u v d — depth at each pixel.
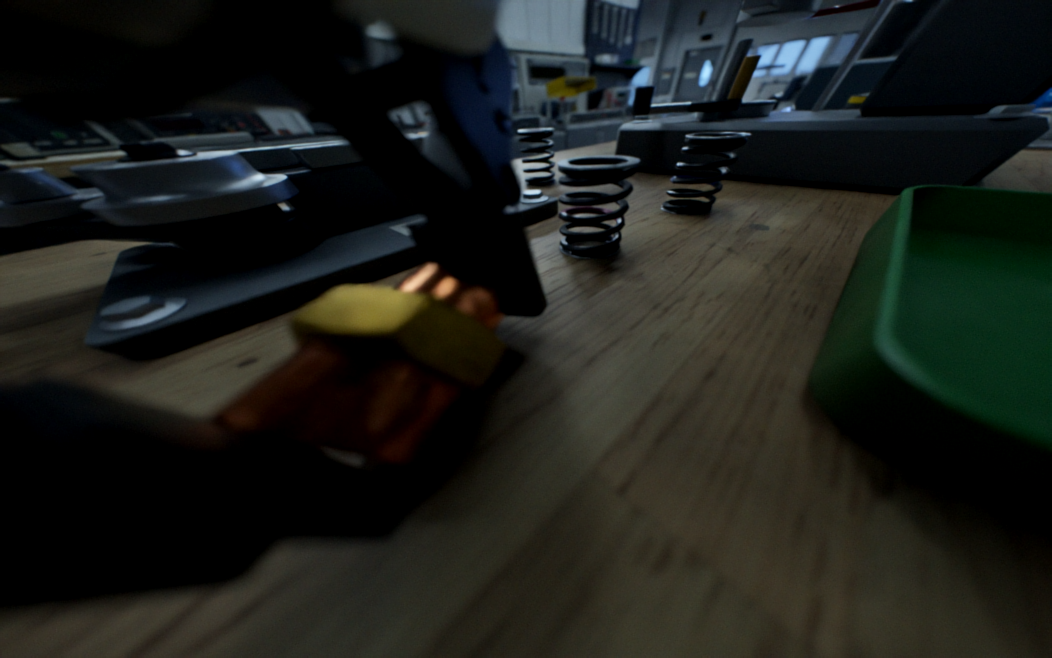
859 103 0.401
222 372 0.081
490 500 0.051
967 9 0.143
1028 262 0.101
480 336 0.054
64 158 0.893
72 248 0.176
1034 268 0.097
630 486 0.052
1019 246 0.105
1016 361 0.066
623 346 0.081
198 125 1.194
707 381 0.070
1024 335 0.072
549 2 2.080
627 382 0.071
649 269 0.117
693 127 0.223
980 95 0.157
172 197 0.090
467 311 0.058
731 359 0.075
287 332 0.095
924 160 0.162
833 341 0.064
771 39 6.028
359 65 0.052
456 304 0.057
